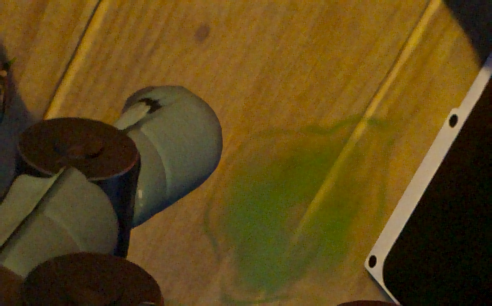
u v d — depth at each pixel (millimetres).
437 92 608
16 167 178
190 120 192
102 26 506
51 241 161
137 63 523
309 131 586
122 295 154
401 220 636
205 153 194
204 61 538
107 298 153
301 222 616
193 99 196
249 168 583
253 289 628
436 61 597
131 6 507
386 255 642
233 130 566
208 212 587
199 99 197
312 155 595
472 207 602
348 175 613
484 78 605
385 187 629
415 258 626
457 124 615
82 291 153
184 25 523
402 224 635
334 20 556
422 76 598
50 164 174
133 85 528
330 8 551
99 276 156
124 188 178
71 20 498
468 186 605
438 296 612
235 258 611
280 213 607
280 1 537
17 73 501
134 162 178
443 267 612
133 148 181
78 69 512
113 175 175
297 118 578
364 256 651
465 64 606
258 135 573
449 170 616
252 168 583
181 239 589
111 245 174
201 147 193
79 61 511
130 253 580
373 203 632
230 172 579
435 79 603
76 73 513
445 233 613
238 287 623
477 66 610
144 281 157
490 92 602
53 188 168
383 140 610
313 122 584
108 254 160
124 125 190
